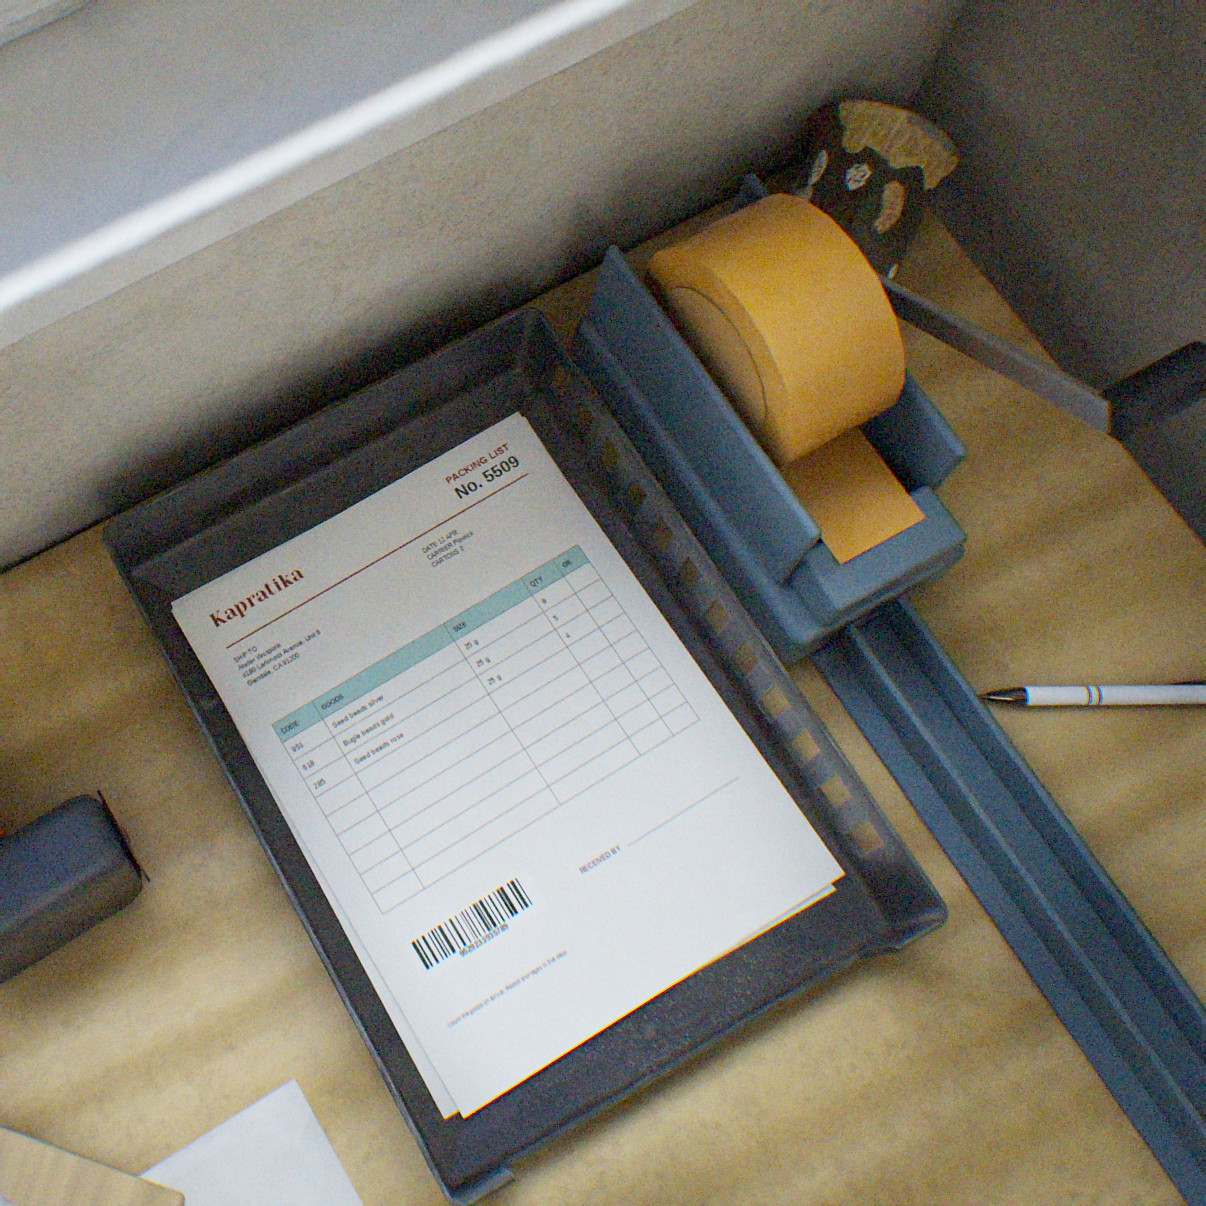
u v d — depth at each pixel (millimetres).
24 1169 769
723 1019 784
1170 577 856
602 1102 770
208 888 826
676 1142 768
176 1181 775
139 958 816
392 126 646
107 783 850
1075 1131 760
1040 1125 761
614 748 834
